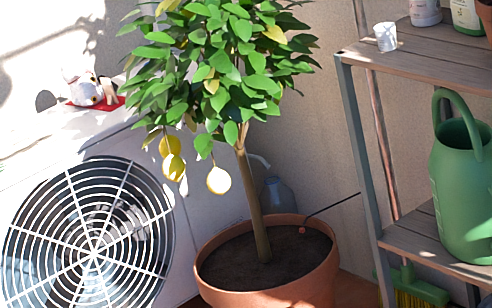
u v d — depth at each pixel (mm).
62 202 2948
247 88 2300
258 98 2351
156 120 2379
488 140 2302
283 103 2986
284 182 3154
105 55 3117
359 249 3007
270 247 2756
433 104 2368
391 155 2721
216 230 2968
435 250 2343
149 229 2915
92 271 3053
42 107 3034
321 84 2817
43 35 2989
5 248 2876
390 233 2439
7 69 2948
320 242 2734
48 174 2623
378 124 2584
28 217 2723
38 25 2974
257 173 3247
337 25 2665
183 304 3125
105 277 3083
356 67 2678
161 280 3058
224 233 2833
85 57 3080
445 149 2216
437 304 2692
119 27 3124
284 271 2649
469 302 2695
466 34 2202
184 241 2912
